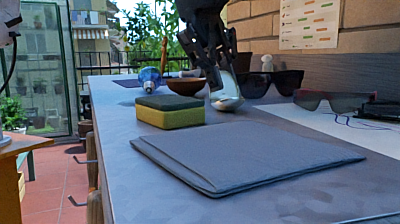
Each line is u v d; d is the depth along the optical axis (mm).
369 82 604
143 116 449
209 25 505
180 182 243
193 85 668
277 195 219
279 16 879
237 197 217
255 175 239
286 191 224
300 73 660
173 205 208
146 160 294
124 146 340
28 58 3441
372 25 612
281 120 441
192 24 496
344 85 659
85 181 2451
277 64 873
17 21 802
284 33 860
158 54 3152
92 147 651
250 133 356
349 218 190
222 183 223
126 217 195
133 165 282
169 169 261
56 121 3541
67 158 3000
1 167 770
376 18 603
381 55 578
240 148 303
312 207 202
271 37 931
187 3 501
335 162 268
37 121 3479
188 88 669
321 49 736
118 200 218
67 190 2308
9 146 760
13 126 2246
